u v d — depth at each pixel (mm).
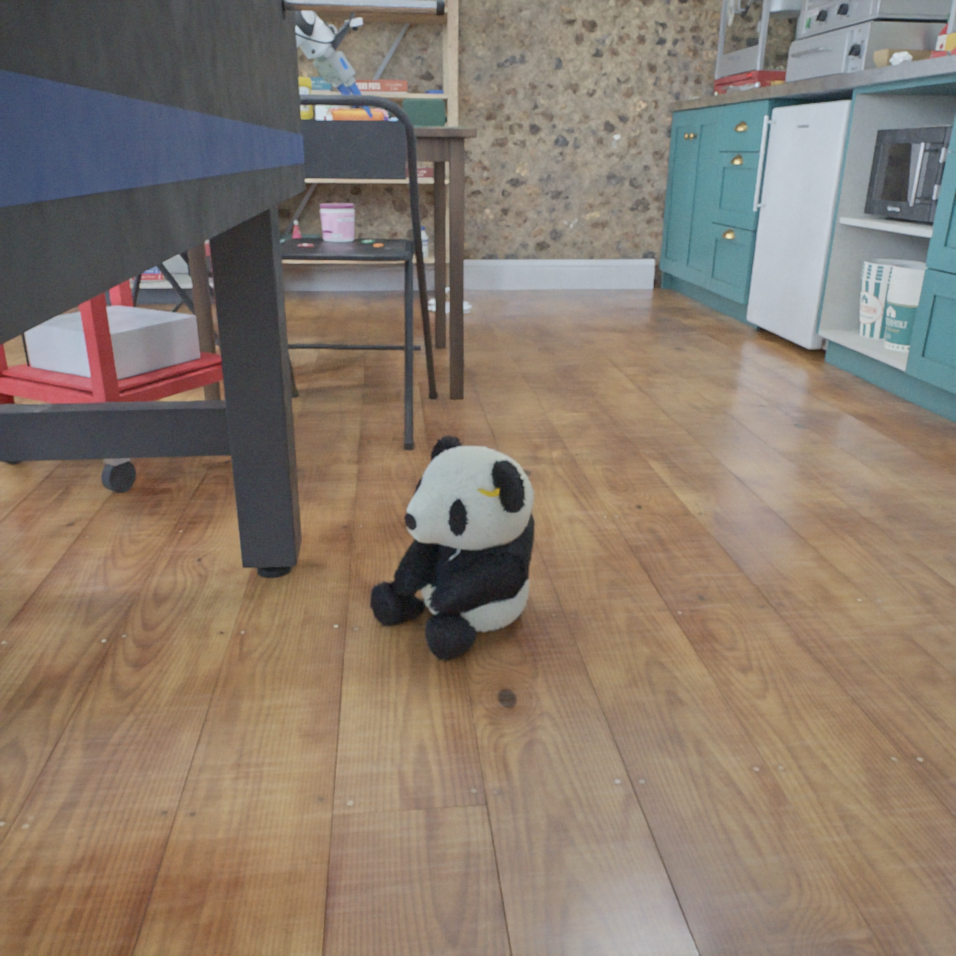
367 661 1188
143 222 417
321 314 3709
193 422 1311
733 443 2103
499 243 4386
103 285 355
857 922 791
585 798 940
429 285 4384
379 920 788
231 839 879
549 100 4158
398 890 820
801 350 3118
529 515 1276
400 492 1779
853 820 913
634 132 4254
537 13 4014
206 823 900
